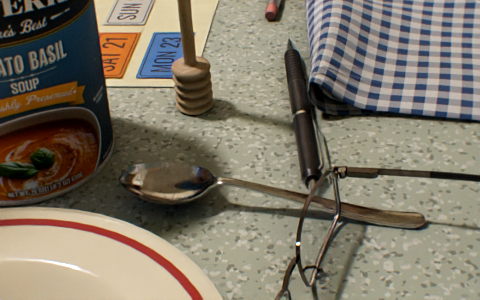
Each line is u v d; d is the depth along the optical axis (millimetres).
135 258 358
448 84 467
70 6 379
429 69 481
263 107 470
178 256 354
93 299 350
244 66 505
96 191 423
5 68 374
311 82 468
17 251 369
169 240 391
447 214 392
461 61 485
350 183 414
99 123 425
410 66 485
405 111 452
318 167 411
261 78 494
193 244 388
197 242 389
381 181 414
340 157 430
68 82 394
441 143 434
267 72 498
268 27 540
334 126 452
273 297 359
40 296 358
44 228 376
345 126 451
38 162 406
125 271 354
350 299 355
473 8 530
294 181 418
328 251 378
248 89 485
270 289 363
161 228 398
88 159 424
